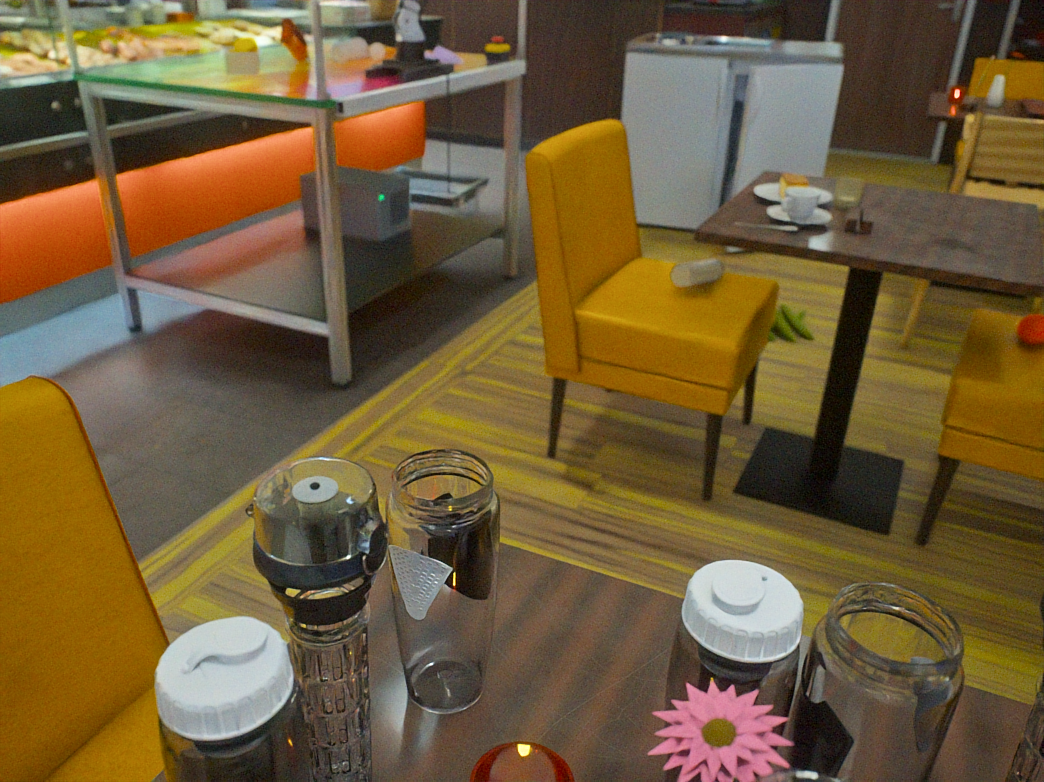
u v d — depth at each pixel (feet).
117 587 3.407
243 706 1.439
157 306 11.280
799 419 8.926
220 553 6.767
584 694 2.379
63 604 3.224
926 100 20.017
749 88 12.564
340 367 9.169
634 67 13.884
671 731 1.439
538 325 10.990
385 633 2.573
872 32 19.954
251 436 8.376
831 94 13.077
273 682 1.480
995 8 18.429
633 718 2.308
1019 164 9.583
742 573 1.686
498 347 10.360
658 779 2.140
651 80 13.883
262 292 9.680
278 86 8.604
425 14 20.062
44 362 9.726
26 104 9.476
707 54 13.436
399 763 2.165
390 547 2.103
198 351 10.075
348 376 9.304
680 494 7.645
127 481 7.635
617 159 8.229
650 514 7.364
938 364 10.208
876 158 20.540
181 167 12.131
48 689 3.185
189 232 12.528
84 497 3.265
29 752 3.125
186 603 6.248
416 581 2.078
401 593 2.124
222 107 8.498
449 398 9.169
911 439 8.606
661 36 14.342
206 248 11.017
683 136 14.086
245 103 8.348
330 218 8.434
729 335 6.964
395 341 10.450
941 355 10.441
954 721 2.321
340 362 9.140
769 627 1.610
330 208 8.390
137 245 11.744
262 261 10.616
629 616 2.662
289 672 1.554
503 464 8.023
